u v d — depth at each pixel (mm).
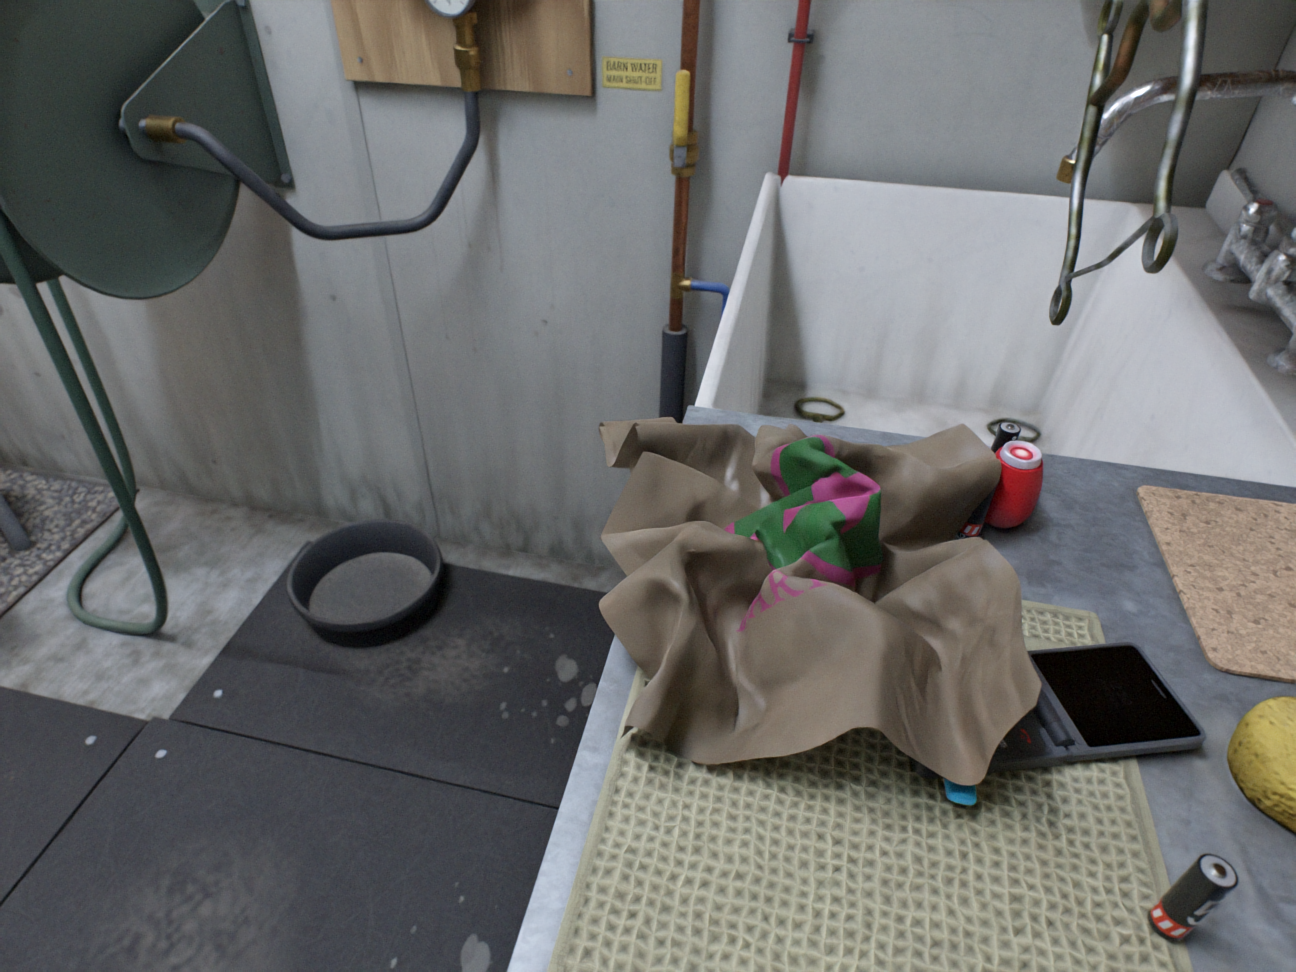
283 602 1686
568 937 346
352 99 1262
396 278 1448
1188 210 1038
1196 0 421
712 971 335
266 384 1682
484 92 1209
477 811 1333
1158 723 414
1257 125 992
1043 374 1206
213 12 1170
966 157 1108
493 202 1314
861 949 342
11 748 1424
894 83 1074
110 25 1040
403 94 1240
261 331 1598
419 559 1764
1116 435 970
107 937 1185
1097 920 350
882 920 350
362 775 1383
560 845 380
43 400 1882
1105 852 373
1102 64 556
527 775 1383
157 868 1262
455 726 1457
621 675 454
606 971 335
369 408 1655
